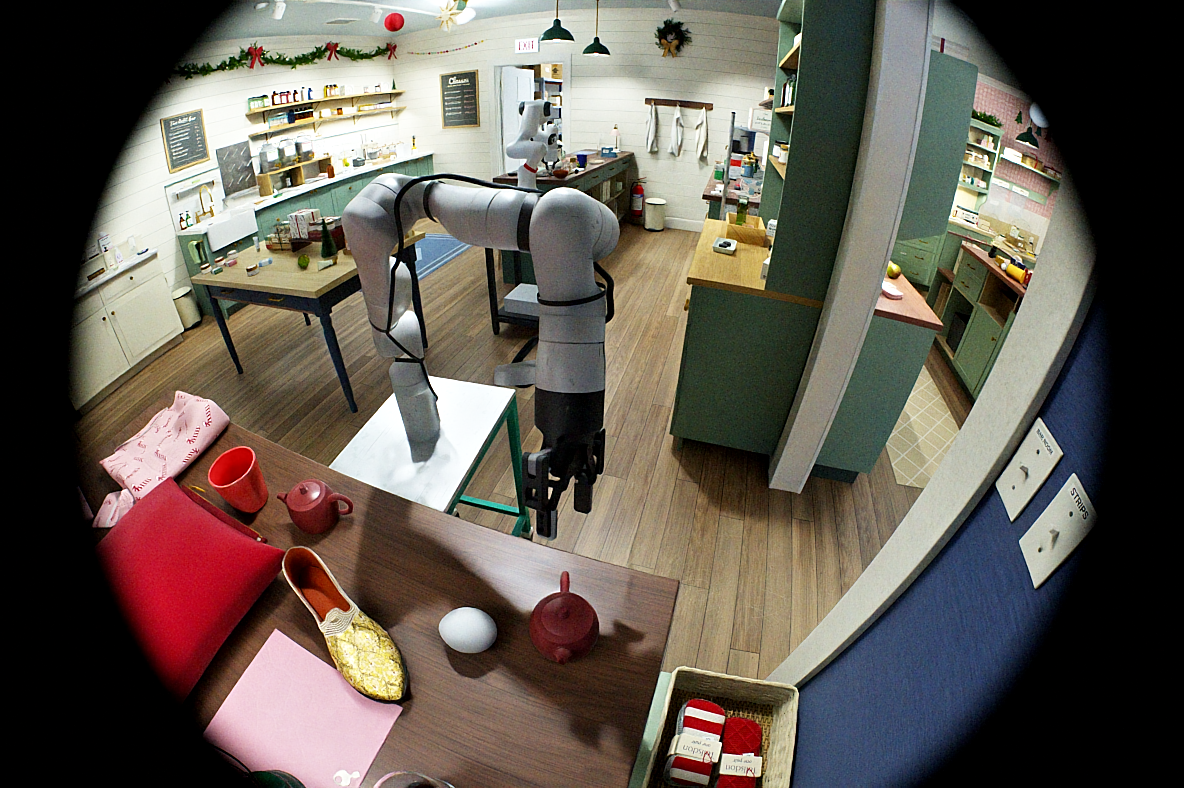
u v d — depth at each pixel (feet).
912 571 1.854
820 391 5.210
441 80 16.477
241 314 11.093
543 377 1.470
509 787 1.252
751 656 4.209
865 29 3.121
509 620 1.884
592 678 1.665
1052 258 1.107
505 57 15.278
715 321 5.584
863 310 4.481
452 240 15.879
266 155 11.522
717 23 12.540
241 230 10.459
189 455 2.404
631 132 15.915
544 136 9.253
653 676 1.671
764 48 12.572
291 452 2.696
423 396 3.313
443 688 1.580
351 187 14.497
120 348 7.662
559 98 21.465
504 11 13.280
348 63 14.072
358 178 14.813
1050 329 1.125
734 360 5.803
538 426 1.517
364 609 1.849
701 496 6.200
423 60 16.103
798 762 2.306
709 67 13.612
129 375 8.187
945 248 9.761
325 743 1.272
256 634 1.617
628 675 1.677
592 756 1.377
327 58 12.661
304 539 2.138
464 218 1.528
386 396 7.963
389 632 1.769
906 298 5.150
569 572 2.116
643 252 14.841
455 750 1.358
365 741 1.322
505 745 1.399
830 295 4.714
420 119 17.833
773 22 11.828
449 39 15.304
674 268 13.654
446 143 18.233
